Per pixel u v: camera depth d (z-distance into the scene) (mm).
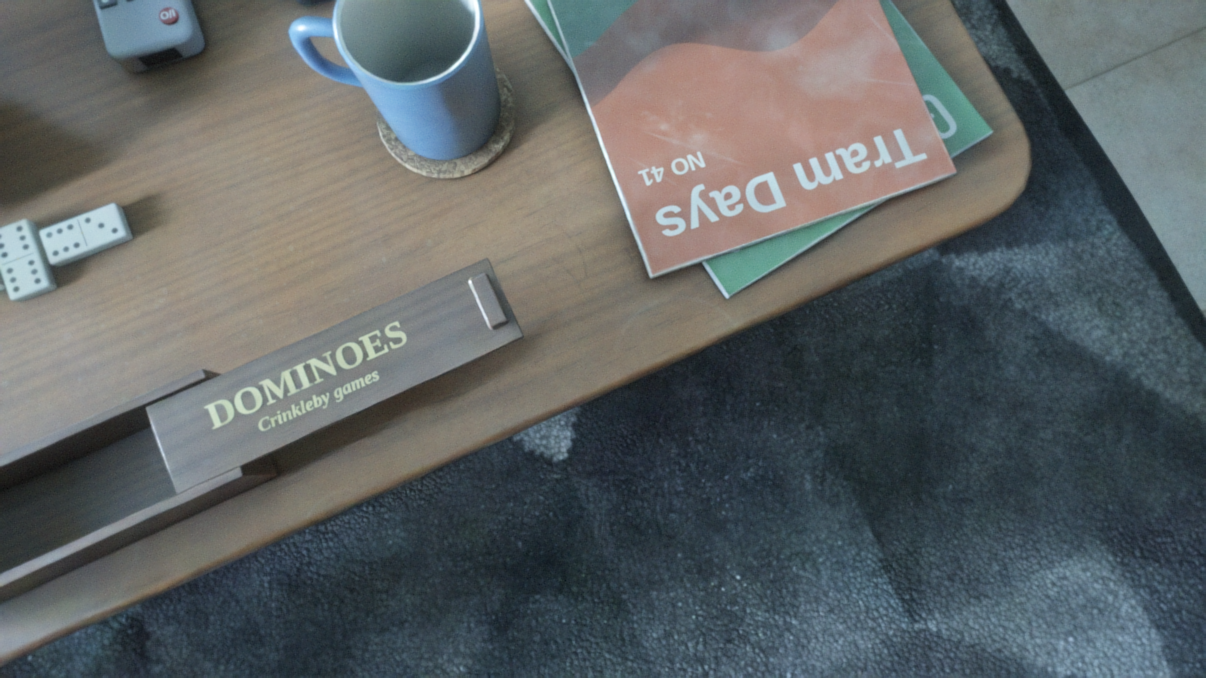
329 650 809
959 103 468
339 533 831
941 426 857
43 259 447
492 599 818
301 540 830
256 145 467
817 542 832
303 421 392
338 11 377
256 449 390
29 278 442
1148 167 922
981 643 813
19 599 417
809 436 853
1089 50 951
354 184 463
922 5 487
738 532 833
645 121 459
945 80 471
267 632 812
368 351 399
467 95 398
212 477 387
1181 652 813
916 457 850
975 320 881
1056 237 900
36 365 441
